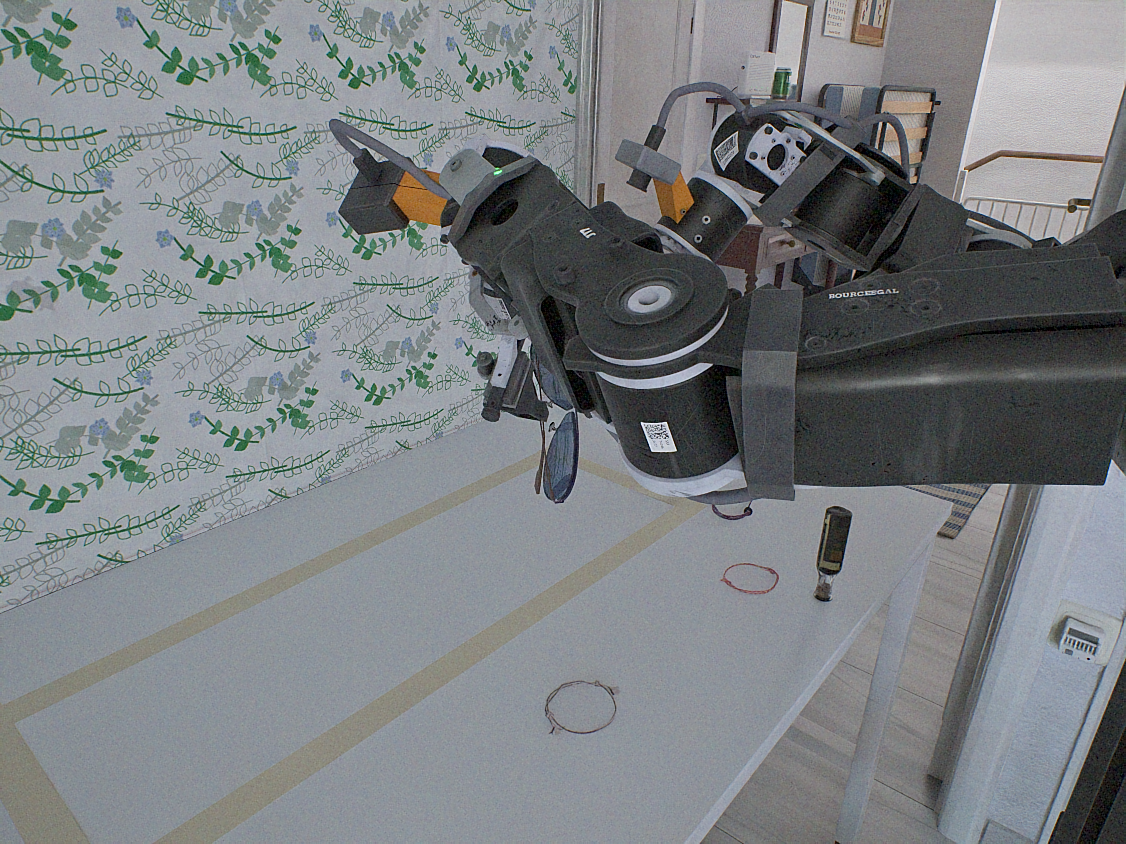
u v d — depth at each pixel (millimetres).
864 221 594
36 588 848
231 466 990
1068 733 1239
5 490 798
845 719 1678
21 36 705
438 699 729
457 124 1117
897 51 4090
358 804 620
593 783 646
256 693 729
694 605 874
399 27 1001
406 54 1020
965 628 1980
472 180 434
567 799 630
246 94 875
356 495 1084
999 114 4727
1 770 640
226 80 854
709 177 589
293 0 886
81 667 754
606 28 1472
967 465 266
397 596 873
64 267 783
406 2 999
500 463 1189
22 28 704
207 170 865
